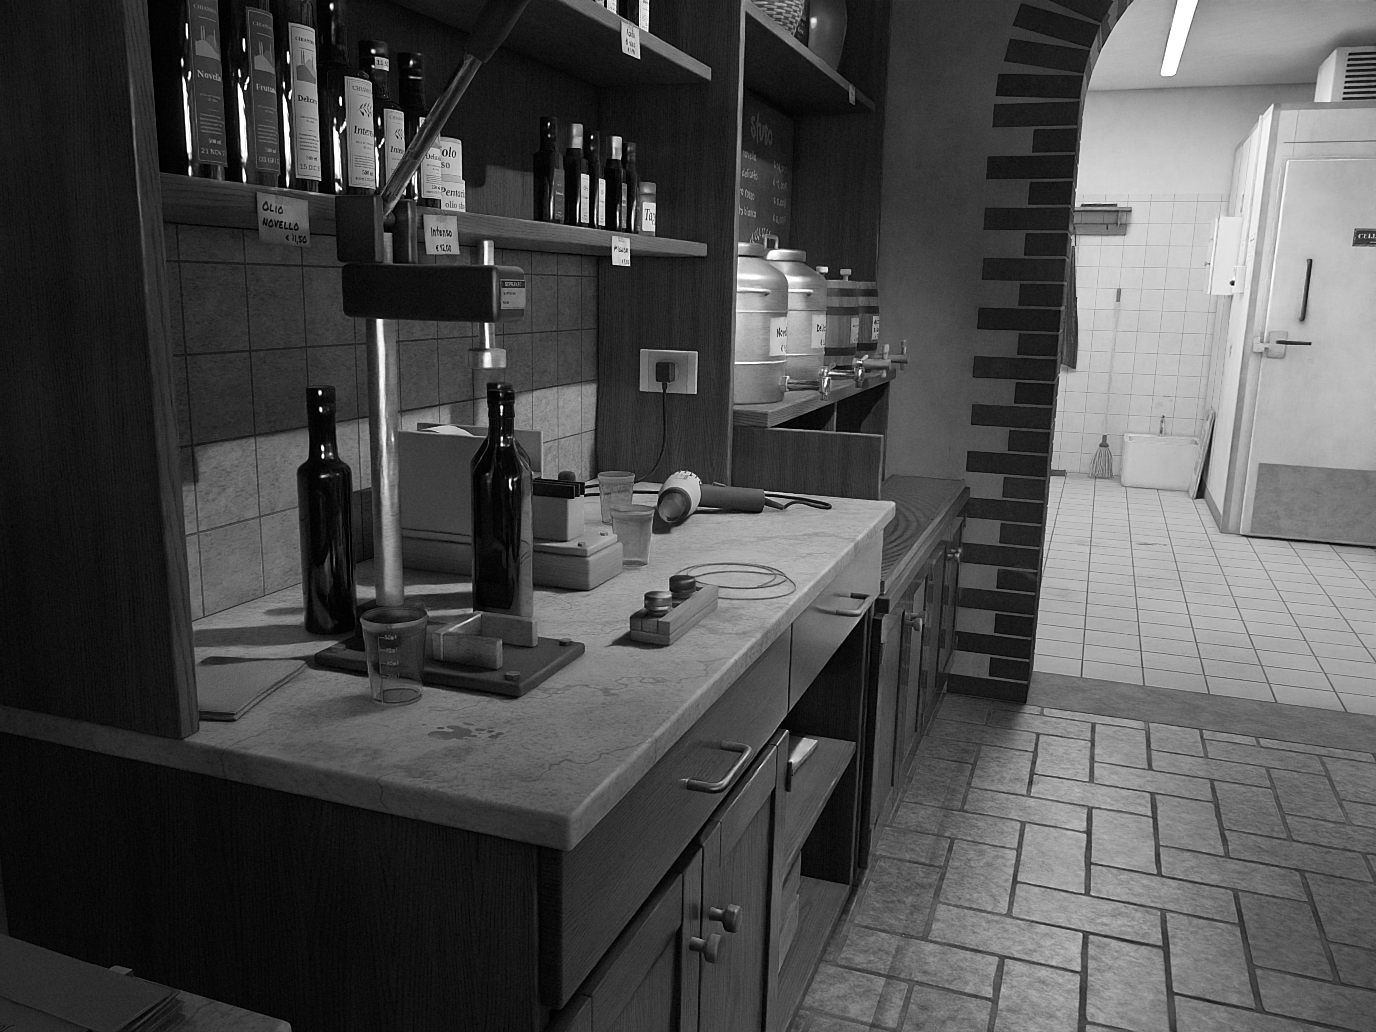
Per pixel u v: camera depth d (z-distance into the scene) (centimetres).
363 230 109.7
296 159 112.1
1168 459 763.0
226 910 100.8
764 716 141.9
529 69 192.3
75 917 108.2
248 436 136.6
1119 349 806.9
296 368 143.6
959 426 351.7
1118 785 302.6
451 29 169.3
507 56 185.2
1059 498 726.8
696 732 116.3
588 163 174.1
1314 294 587.1
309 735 99.2
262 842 97.7
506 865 89.0
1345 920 239.1
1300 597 498.0
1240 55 657.8
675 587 133.9
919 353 351.8
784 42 244.2
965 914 238.2
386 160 125.5
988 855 263.4
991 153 333.6
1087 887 250.5
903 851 264.3
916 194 343.2
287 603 139.2
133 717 98.7
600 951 96.8
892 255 349.1
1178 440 791.8
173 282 123.5
